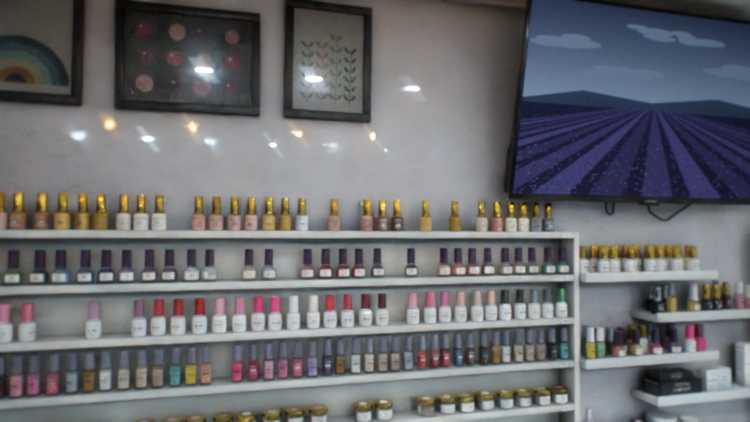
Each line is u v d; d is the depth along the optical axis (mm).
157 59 1266
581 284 1574
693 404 1673
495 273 1496
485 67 1506
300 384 1274
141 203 1204
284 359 1335
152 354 1254
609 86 1437
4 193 1140
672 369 1593
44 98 1192
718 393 1568
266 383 1253
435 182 1458
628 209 1624
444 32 1475
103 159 1239
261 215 1332
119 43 1236
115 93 1231
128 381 1189
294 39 1354
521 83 1369
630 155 1491
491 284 1492
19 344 1120
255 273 1268
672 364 1655
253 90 1314
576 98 1417
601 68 1422
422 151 1450
